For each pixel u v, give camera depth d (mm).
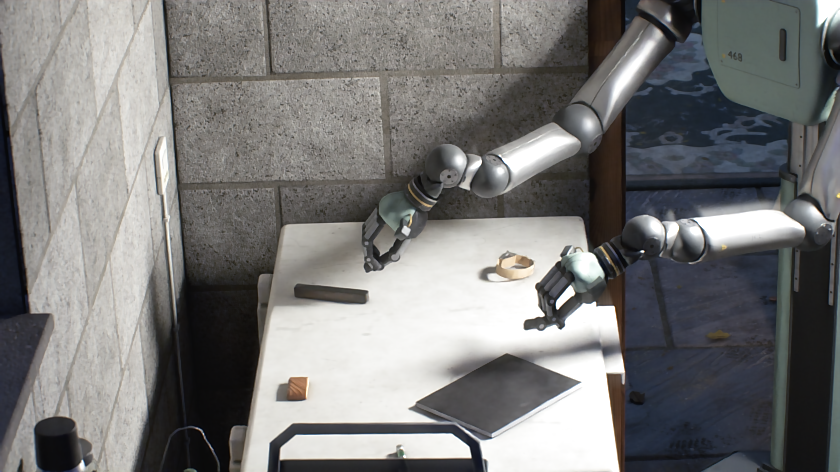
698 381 5474
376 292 4013
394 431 3083
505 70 4275
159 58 4159
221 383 4553
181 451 4323
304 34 4247
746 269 6074
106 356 3469
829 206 3835
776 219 3811
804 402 4388
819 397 4351
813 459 4414
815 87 3871
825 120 3962
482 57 4264
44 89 3006
